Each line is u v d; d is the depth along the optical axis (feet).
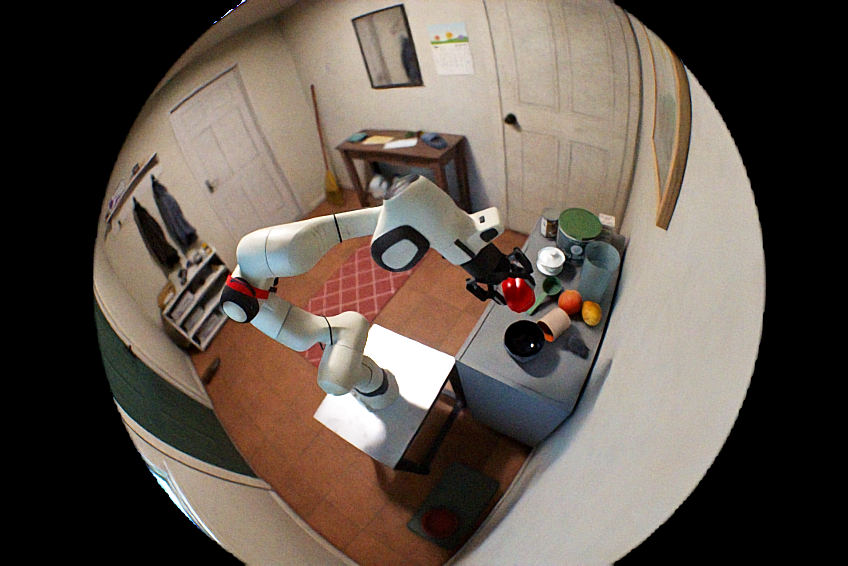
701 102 0.455
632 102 3.364
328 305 7.297
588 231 3.040
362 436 3.149
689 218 0.855
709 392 0.349
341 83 6.850
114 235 3.752
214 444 4.221
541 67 3.998
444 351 5.973
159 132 4.154
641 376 0.979
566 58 3.538
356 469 4.664
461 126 6.187
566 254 3.334
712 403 0.309
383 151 6.495
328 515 4.034
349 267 8.009
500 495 3.958
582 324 2.886
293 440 5.164
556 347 2.800
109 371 1.628
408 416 3.235
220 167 7.017
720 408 0.257
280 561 1.905
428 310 6.677
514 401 2.944
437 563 3.199
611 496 0.571
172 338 6.734
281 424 5.428
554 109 4.557
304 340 2.338
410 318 6.632
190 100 4.782
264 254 1.727
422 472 4.044
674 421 0.475
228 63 4.965
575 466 1.257
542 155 5.550
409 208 1.544
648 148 2.580
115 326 2.877
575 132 4.670
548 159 5.534
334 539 3.655
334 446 5.014
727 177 0.398
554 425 2.854
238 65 5.337
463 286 6.911
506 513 2.442
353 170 7.987
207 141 6.186
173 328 6.732
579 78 3.726
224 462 3.886
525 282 1.971
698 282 0.648
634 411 0.856
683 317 0.720
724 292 0.423
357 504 4.185
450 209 1.607
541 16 3.034
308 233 1.817
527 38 3.622
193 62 3.633
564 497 1.048
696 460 0.241
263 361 6.569
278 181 9.098
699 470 0.193
